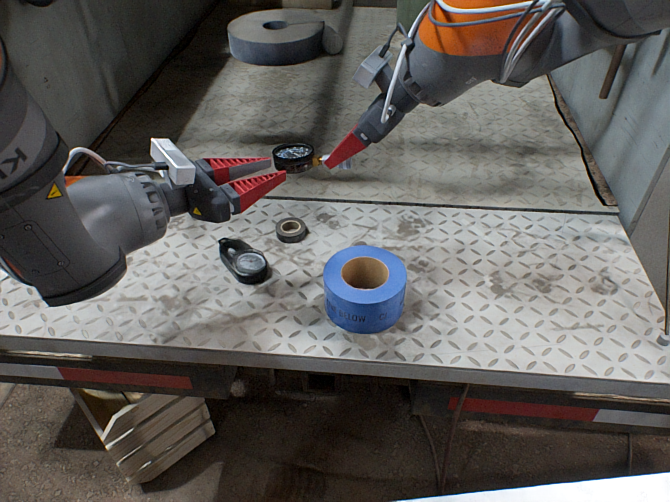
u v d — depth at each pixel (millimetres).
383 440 1630
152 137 1361
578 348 839
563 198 1142
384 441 1627
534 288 939
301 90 1564
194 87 1586
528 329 869
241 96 1538
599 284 945
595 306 906
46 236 523
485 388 1124
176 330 875
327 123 1409
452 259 999
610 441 1622
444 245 1030
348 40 1866
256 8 2144
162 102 1512
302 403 1730
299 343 852
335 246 1031
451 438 1166
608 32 508
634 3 466
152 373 1203
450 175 1215
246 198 726
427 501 660
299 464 1575
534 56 629
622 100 1125
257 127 1396
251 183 754
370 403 1727
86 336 868
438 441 1626
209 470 1564
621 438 1629
